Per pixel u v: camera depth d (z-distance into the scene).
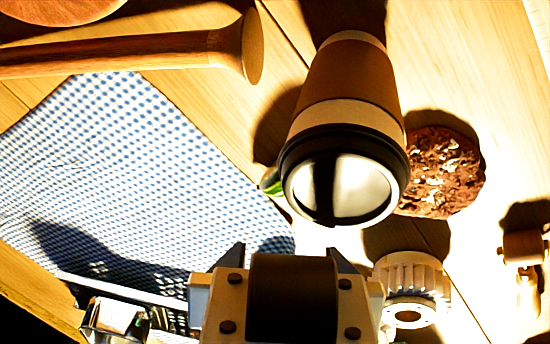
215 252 0.528
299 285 0.187
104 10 0.300
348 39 0.296
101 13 0.303
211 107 0.378
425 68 0.322
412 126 0.361
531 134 0.347
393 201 0.256
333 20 0.308
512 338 0.582
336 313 0.182
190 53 0.303
